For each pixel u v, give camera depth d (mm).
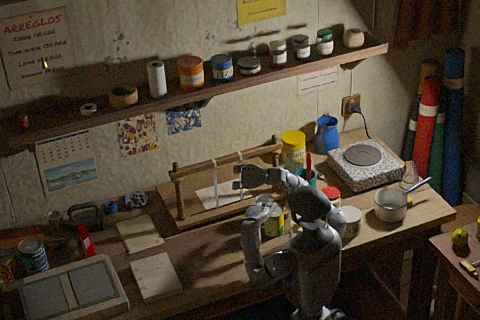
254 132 3342
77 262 2836
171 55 2988
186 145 3237
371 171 3150
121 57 2909
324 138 3345
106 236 3019
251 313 3512
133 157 3164
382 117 3592
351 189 3154
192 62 2917
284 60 3055
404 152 3596
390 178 3153
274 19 3086
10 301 2756
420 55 3486
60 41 2779
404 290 3771
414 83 3560
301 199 2501
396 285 3786
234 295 2860
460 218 3425
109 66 2909
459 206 3487
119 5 2799
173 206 3085
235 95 3203
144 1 2829
